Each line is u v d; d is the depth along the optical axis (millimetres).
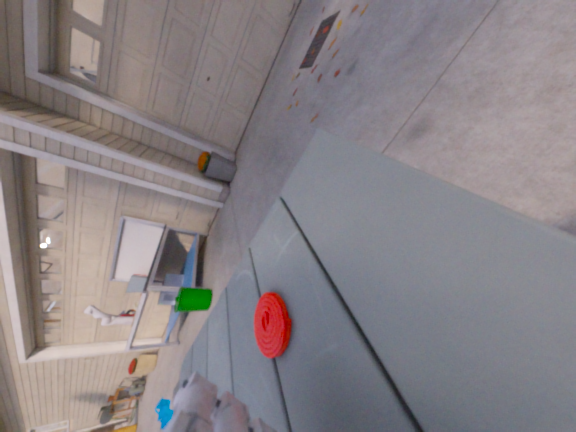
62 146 2042
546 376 52
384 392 83
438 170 622
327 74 1415
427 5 830
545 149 442
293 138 1608
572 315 51
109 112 2443
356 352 98
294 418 119
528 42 517
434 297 78
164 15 2263
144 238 3193
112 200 2728
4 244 2383
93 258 3154
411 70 811
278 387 139
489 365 61
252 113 3212
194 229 3473
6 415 4562
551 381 51
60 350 4019
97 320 4004
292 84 1980
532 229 61
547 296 55
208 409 68
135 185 2714
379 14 1093
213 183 2892
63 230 2741
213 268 2628
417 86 767
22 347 3456
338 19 1507
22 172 2221
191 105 2869
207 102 2910
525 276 60
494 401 58
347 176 137
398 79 856
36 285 3100
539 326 55
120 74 2432
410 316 83
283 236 189
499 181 494
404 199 99
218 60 2665
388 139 816
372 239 108
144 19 2231
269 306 162
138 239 3167
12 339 3300
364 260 108
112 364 4746
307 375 120
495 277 65
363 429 86
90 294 3558
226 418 76
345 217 129
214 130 3164
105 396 5615
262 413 145
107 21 2148
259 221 1736
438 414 67
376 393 85
